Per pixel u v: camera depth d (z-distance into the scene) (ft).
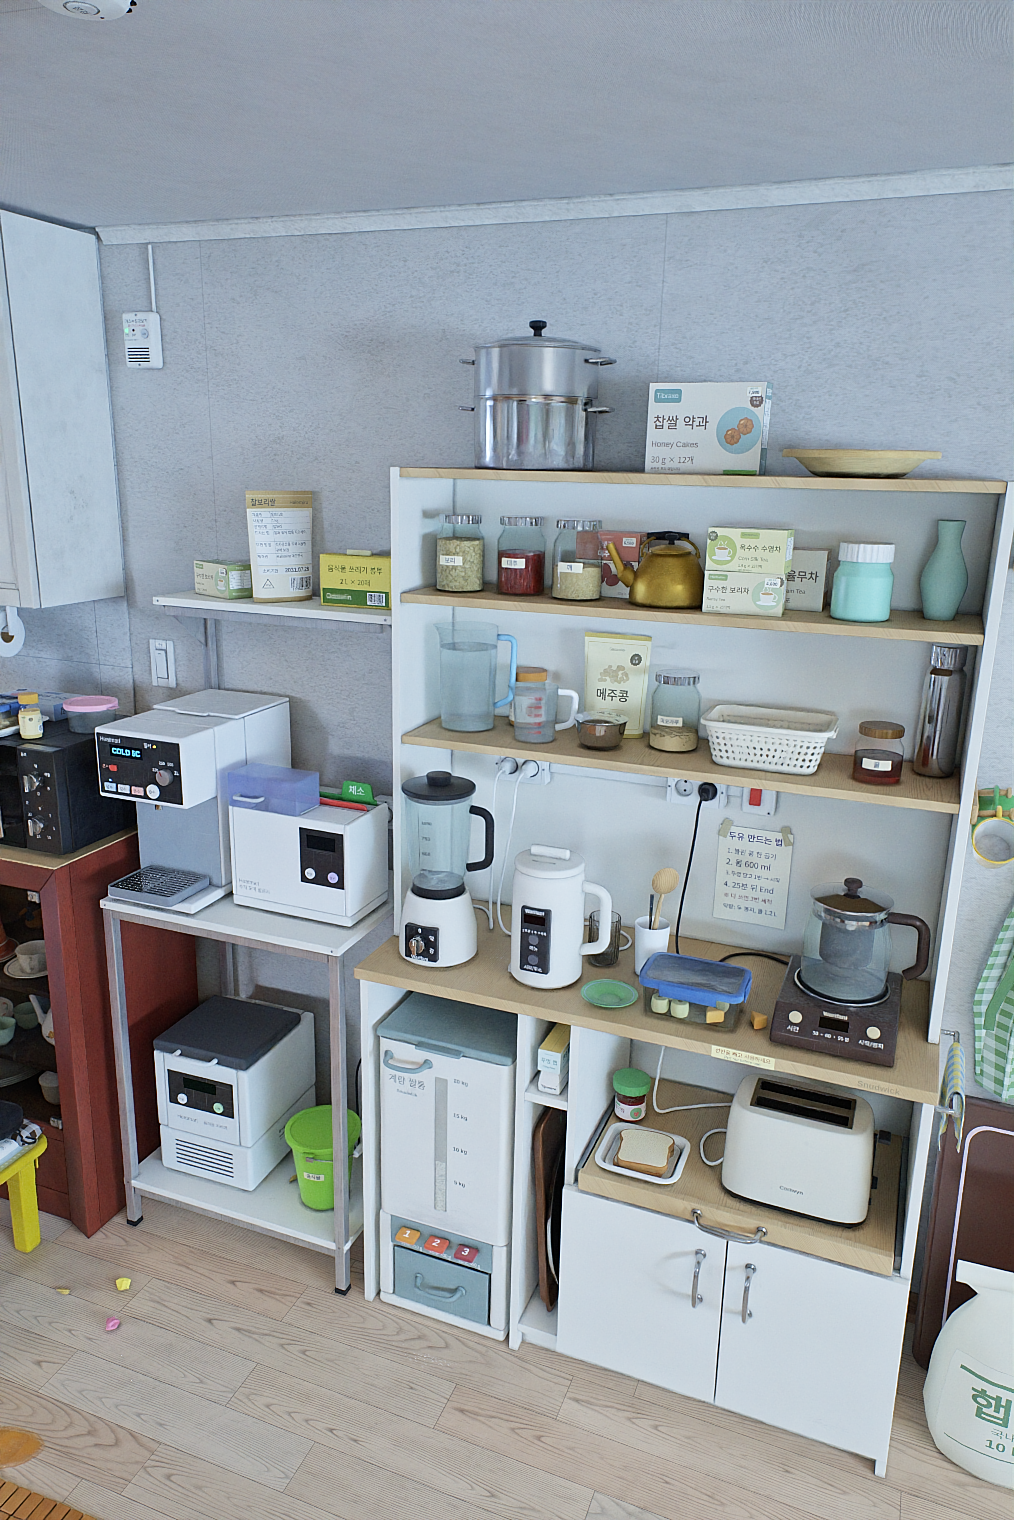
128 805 8.364
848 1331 6.494
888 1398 6.504
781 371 6.702
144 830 8.112
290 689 8.626
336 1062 7.511
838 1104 6.801
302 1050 8.866
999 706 6.710
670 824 7.603
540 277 7.106
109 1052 8.494
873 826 7.081
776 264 6.568
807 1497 6.584
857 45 4.307
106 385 8.512
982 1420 6.591
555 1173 7.460
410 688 7.332
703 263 6.718
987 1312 6.603
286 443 8.098
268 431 8.129
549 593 7.184
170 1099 8.443
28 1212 8.333
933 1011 6.385
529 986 6.999
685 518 7.043
